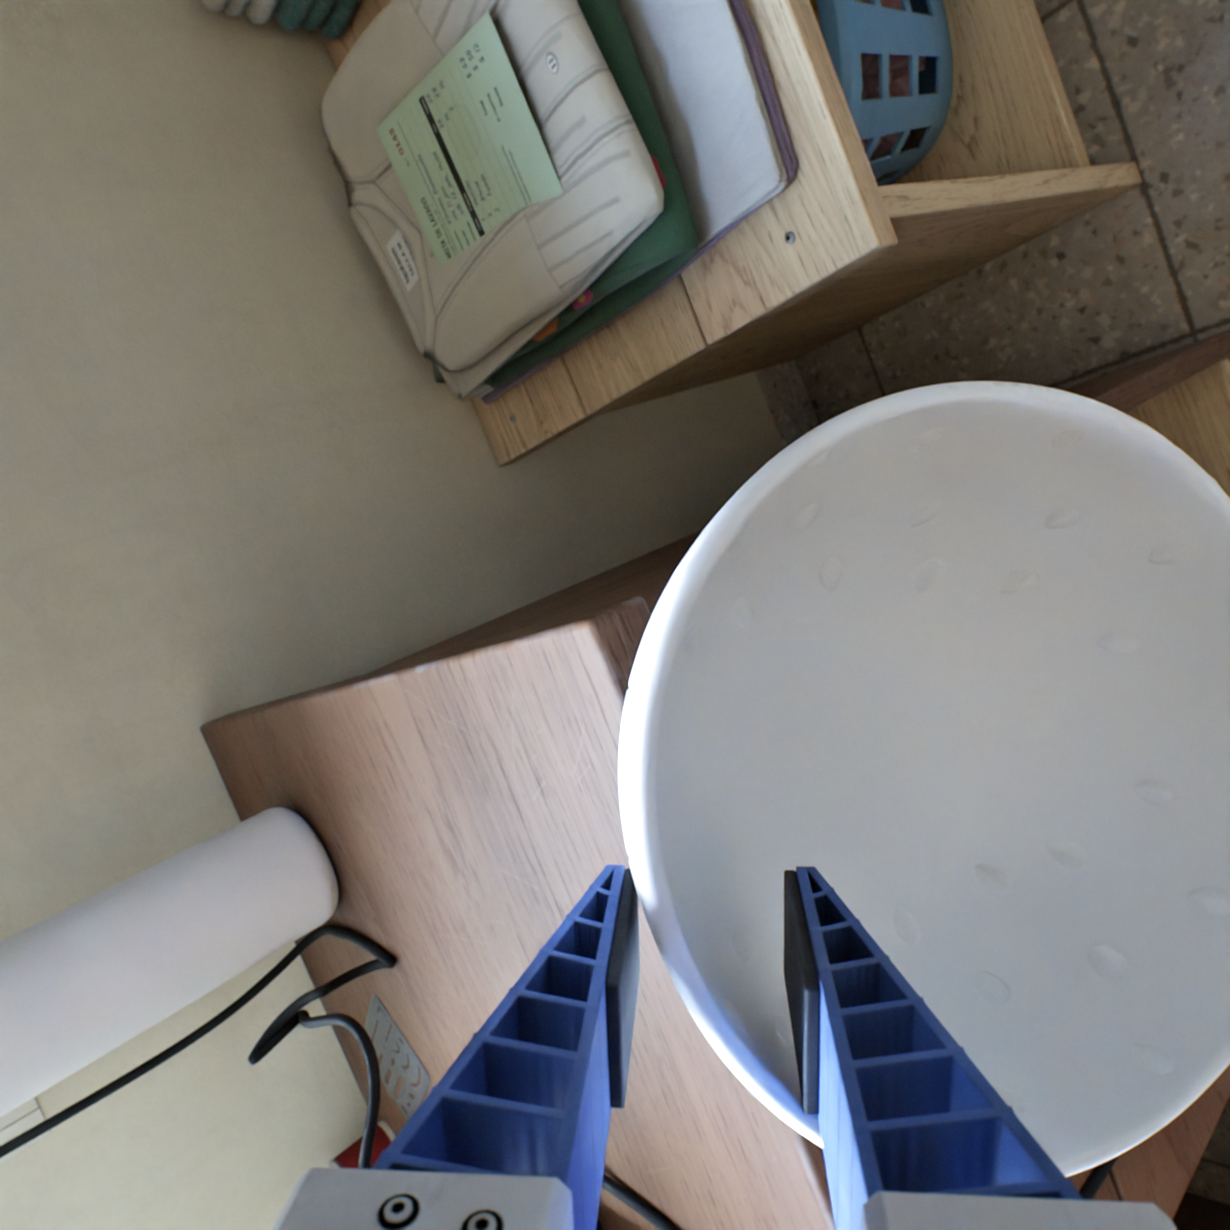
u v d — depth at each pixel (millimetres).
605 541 874
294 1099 627
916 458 157
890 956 172
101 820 589
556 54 509
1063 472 157
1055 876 177
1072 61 781
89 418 627
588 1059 104
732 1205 317
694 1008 120
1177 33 724
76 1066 433
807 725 177
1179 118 741
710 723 169
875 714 180
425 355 731
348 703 416
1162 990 155
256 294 712
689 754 166
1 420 596
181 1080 590
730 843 169
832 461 146
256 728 532
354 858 484
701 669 166
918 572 180
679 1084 315
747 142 503
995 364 916
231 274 703
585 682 274
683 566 130
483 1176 84
